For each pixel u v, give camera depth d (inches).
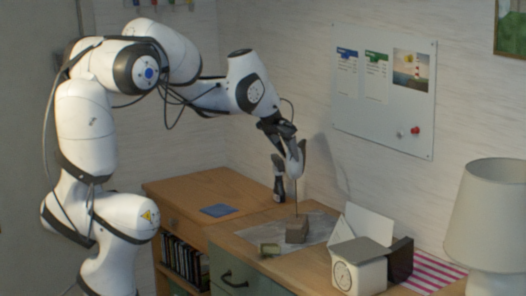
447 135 80.00
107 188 104.26
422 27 79.08
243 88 73.37
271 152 106.64
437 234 84.74
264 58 102.49
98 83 59.61
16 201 96.85
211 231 89.75
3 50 90.86
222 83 74.05
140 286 112.77
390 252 75.38
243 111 74.25
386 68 84.17
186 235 100.61
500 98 73.47
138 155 106.69
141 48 59.32
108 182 104.11
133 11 100.47
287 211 96.65
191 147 112.18
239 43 106.31
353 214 87.90
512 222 63.76
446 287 78.22
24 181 96.84
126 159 105.61
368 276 74.65
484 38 73.23
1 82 91.70
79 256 104.81
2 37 90.39
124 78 58.42
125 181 106.43
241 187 106.76
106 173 61.01
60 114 58.35
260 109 78.11
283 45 98.48
